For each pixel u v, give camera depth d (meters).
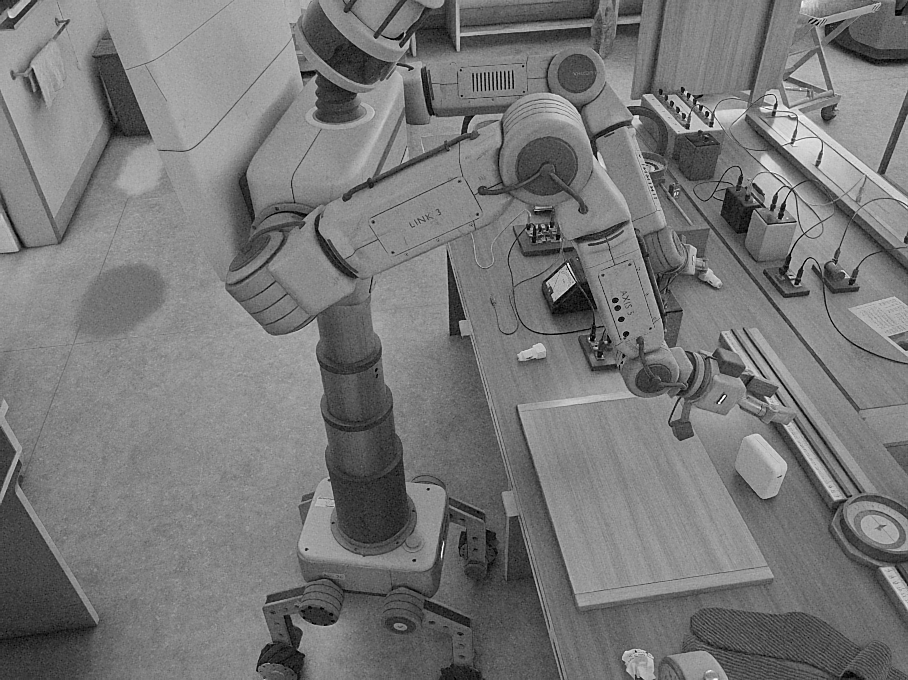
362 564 1.637
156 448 2.449
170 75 0.876
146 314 3.005
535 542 1.193
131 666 1.884
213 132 0.971
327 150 1.008
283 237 0.914
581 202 0.822
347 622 1.959
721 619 1.079
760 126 2.275
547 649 1.888
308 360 2.764
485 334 1.596
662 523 1.195
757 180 2.078
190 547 2.151
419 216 0.845
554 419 1.377
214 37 0.974
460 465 2.358
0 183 3.216
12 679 1.866
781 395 1.391
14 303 3.090
